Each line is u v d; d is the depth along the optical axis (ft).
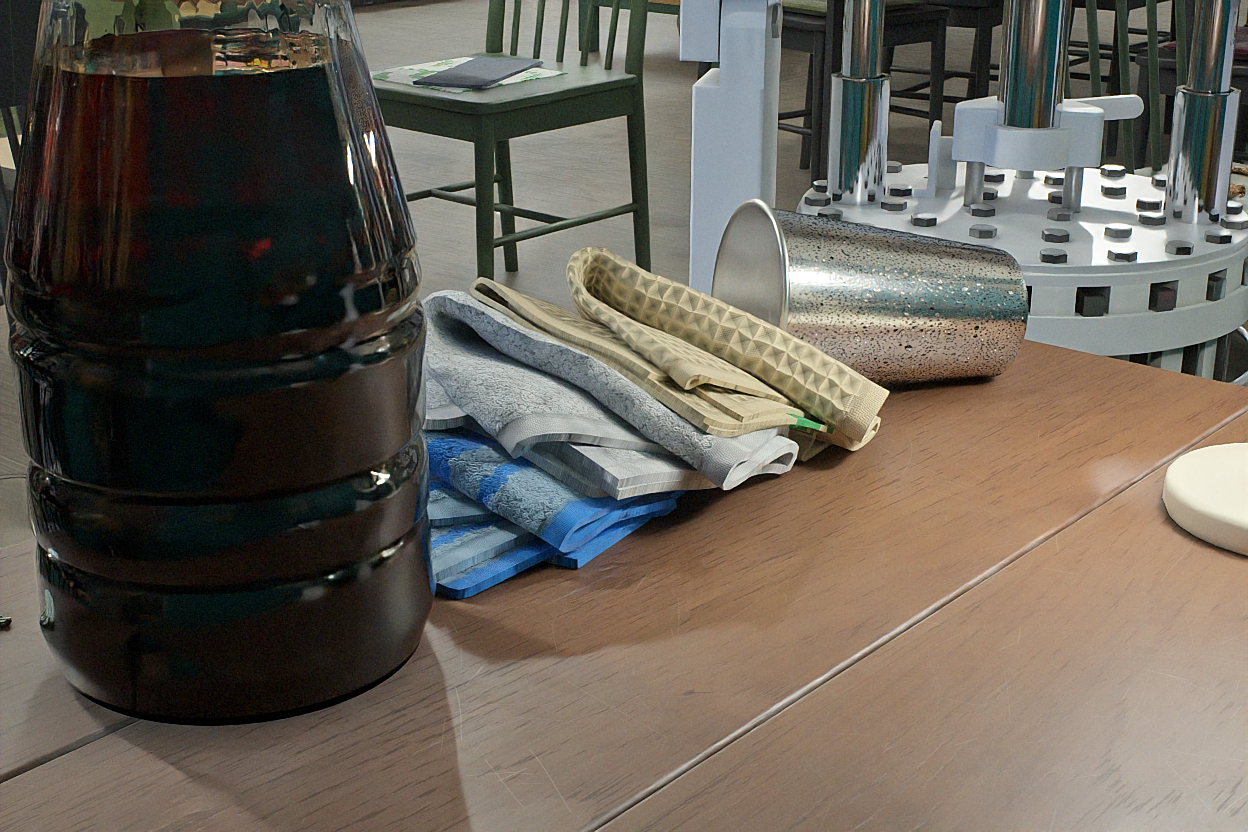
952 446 2.474
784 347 2.381
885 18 13.668
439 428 2.190
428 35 22.968
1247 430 2.537
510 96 10.403
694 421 2.186
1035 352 2.864
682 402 2.199
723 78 4.446
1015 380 2.736
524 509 2.089
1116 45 15.889
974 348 2.631
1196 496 2.184
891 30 13.837
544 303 2.436
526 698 1.809
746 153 4.494
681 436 2.180
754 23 4.387
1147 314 4.064
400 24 23.888
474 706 1.794
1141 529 2.211
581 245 13.193
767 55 4.453
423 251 13.017
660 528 2.208
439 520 2.116
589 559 2.116
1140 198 4.537
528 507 2.088
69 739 1.731
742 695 1.817
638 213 11.503
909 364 2.611
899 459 2.427
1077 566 2.109
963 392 2.683
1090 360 2.828
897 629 1.959
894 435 2.513
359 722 1.763
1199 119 4.299
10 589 2.040
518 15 11.761
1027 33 4.315
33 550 2.140
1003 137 4.394
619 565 2.107
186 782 1.659
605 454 2.157
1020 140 4.373
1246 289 4.268
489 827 1.592
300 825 1.594
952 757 1.706
